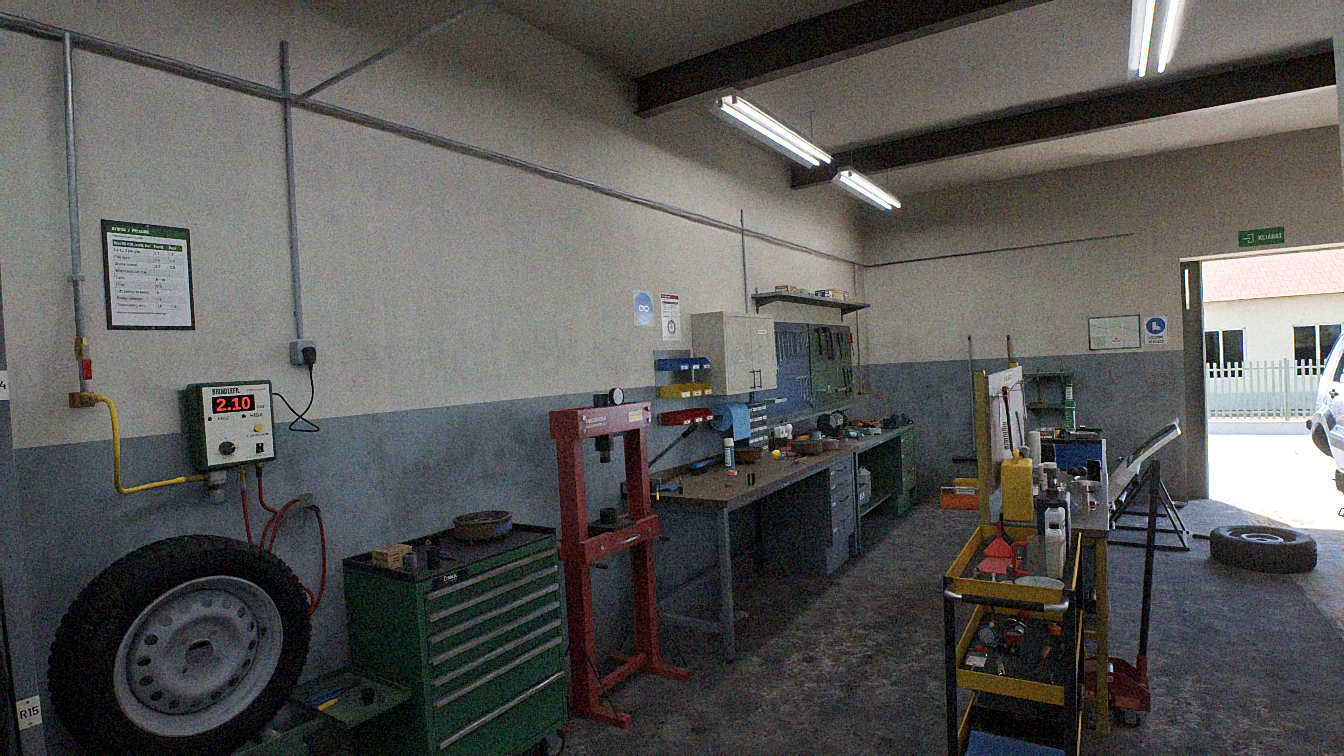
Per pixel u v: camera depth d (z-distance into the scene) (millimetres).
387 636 2300
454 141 2905
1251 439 13507
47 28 1738
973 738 2426
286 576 1913
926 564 5054
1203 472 6500
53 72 1783
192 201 2080
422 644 2205
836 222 7149
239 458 2092
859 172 5595
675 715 3076
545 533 2779
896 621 4011
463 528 2616
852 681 3300
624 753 2787
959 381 7366
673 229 4446
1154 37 3190
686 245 4577
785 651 3693
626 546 3279
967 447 7354
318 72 2439
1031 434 3936
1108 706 2890
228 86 2175
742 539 5121
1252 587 4113
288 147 2322
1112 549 5100
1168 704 2862
